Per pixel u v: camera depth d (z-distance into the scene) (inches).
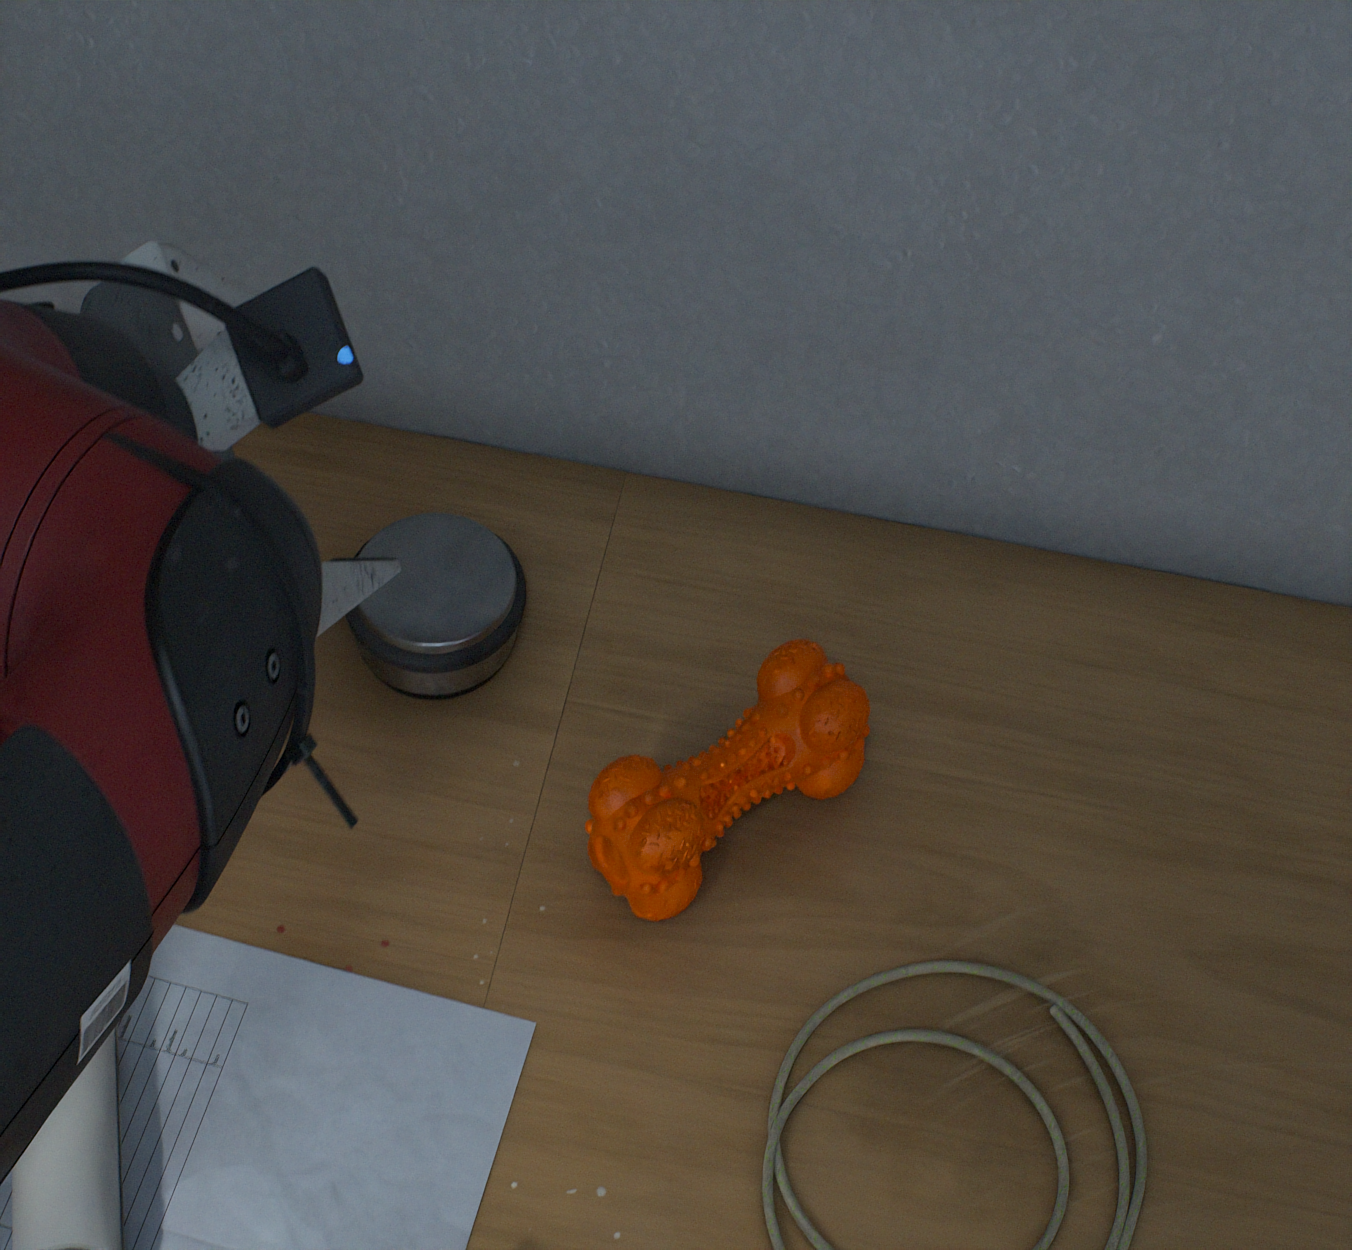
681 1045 50.34
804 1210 48.14
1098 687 56.29
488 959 51.48
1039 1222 48.09
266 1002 50.66
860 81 51.93
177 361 36.12
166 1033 50.15
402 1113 49.18
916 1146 49.05
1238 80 50.02
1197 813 54.20
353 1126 48.97
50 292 60.38
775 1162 48.53
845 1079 49.94
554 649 56.59
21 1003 22.83
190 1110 49.09
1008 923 52.33
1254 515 56.96
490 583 55.41
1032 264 53.91
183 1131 48.80
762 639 56.92
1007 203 53.06
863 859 53.25
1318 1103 49.82
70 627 25.23
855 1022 50.76
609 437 59.58
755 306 56.21
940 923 52.29
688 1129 49.17
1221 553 57.87
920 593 57.88
